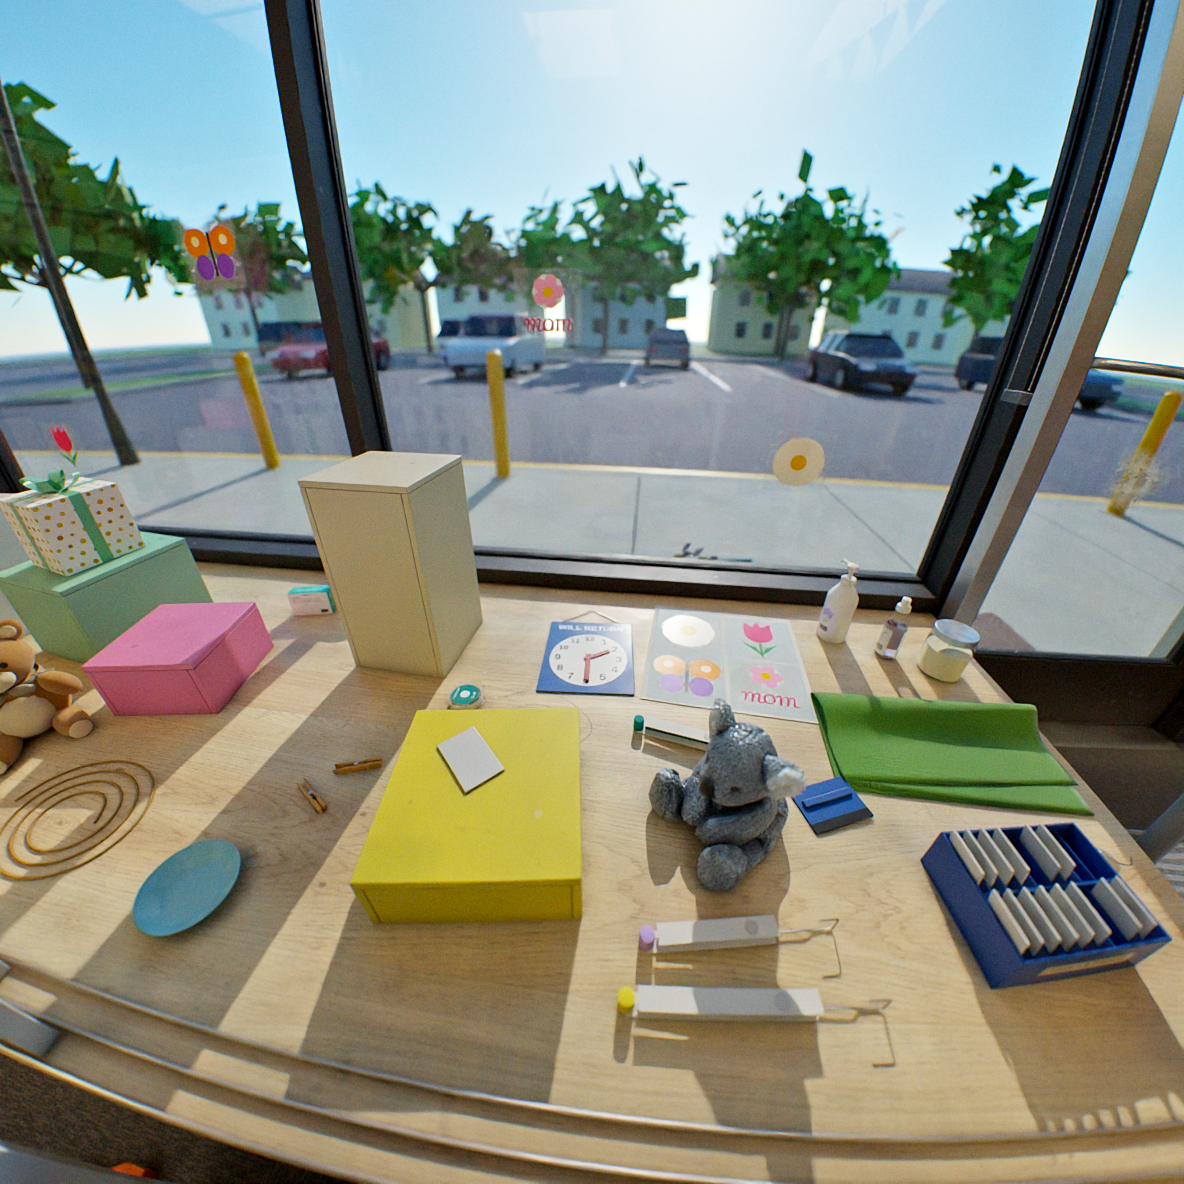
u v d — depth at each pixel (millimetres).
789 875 549
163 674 710
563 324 952
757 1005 413
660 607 1101
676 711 801
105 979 416
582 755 713
